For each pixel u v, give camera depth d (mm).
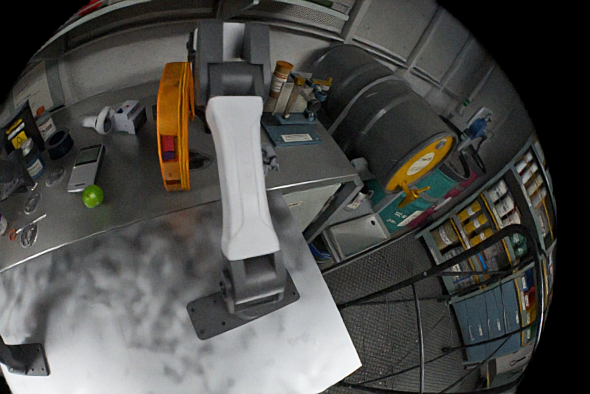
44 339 265
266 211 275
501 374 1064
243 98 239
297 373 368
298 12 540
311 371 374
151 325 348
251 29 203
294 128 668
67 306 312
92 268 356
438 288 1721
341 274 1539
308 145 664
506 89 617
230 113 237
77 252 358
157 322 353
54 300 306
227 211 275
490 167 1222
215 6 447
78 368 271
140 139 536
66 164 451
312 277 455
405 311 1534
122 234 400
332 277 1513
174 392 308
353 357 401
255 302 331
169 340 345
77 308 317
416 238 1887
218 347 360
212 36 194
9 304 252
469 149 1299
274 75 670
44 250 354
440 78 1004
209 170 538
